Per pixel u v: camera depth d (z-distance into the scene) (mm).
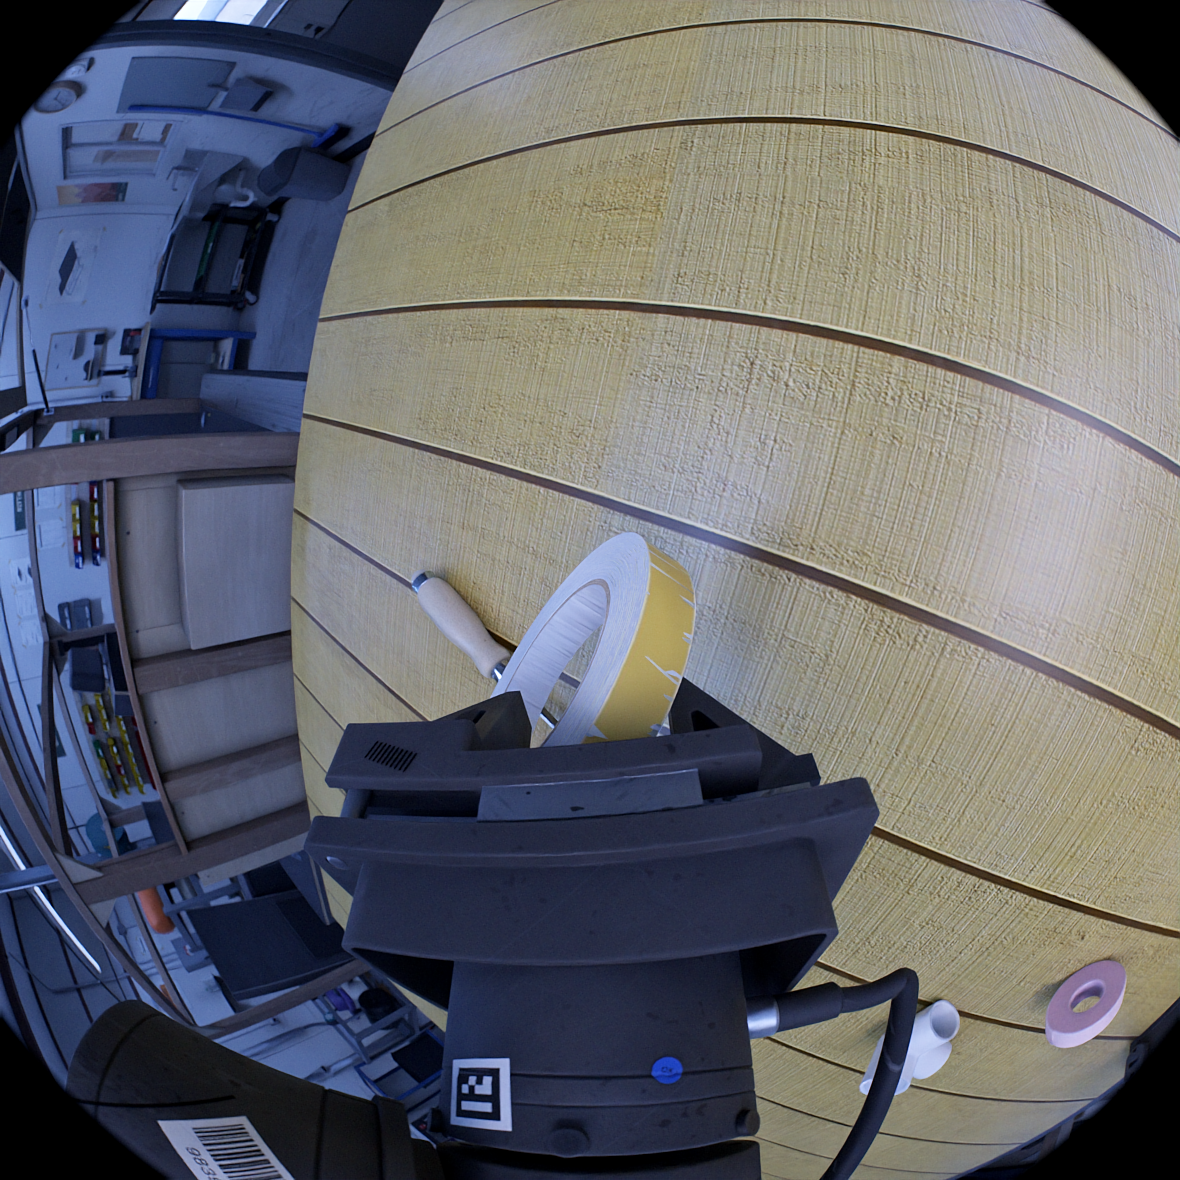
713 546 302
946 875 228
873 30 149
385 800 100
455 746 99
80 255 1648
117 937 2391
